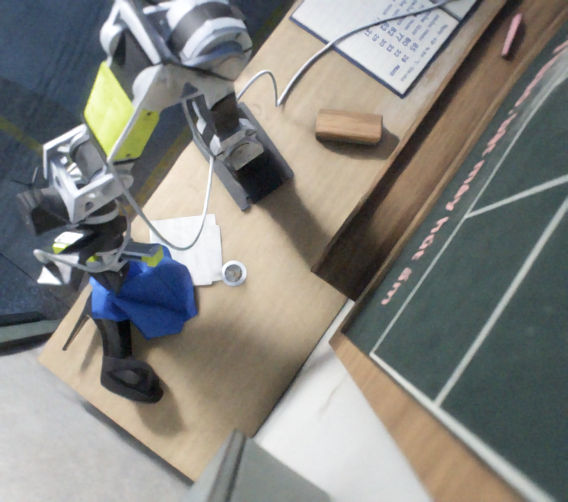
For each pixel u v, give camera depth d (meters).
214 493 0.171
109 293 0.578
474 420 0.149
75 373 0.674
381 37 0.696
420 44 0.693
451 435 0.148
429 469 0.142
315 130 0.664
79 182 0.456
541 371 0.133
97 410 0.777
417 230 0.470
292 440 0.428
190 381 0.668
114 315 0.617
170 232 0.683
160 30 0.356
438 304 0.261
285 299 0.675
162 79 0.320
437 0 0.697
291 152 0.694
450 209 0.391
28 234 1.513
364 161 0.689
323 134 0.664
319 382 0.487
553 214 0.194
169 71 0.306
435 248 0.352
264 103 0.701
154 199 0.693
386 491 0.196
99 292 0.626
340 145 0.692
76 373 0.674
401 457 0.205
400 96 0.693
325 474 0.283
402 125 0.693
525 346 0.150
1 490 0.523
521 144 0.311
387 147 0.690
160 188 0.694
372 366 0.278
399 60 0.692
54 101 1.552
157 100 0.339
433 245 0.365
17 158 1.538
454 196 0.411
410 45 0.694
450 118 0.508
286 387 0.664
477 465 0.122
